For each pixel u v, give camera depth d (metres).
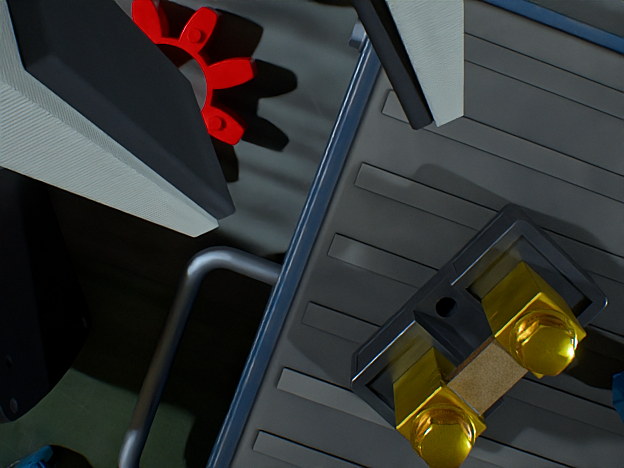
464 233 0.298
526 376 0.304
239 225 0.440
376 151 0.295
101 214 0.444
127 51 0.072
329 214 0.300
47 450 0.458
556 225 0.295
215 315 0.449
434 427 0.243
